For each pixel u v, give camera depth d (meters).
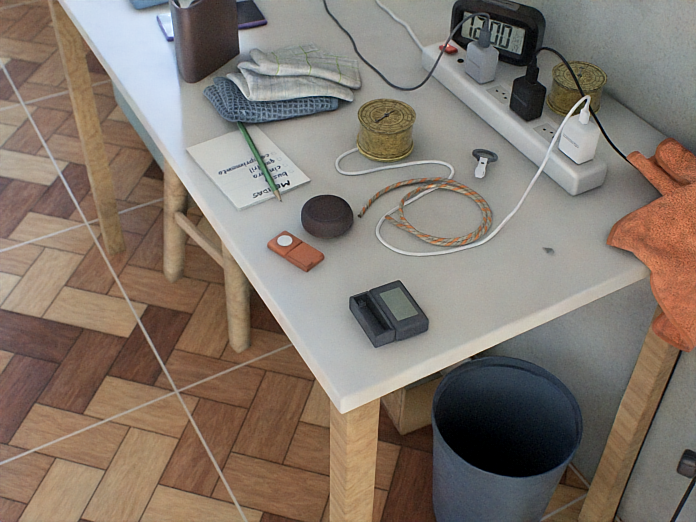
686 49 1.116
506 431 1.619
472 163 1.131
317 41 1.344
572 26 1.286
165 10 1.406
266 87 1.183
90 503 1.614
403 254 1.007
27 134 2.426
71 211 2.197
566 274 0.987
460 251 1.012
